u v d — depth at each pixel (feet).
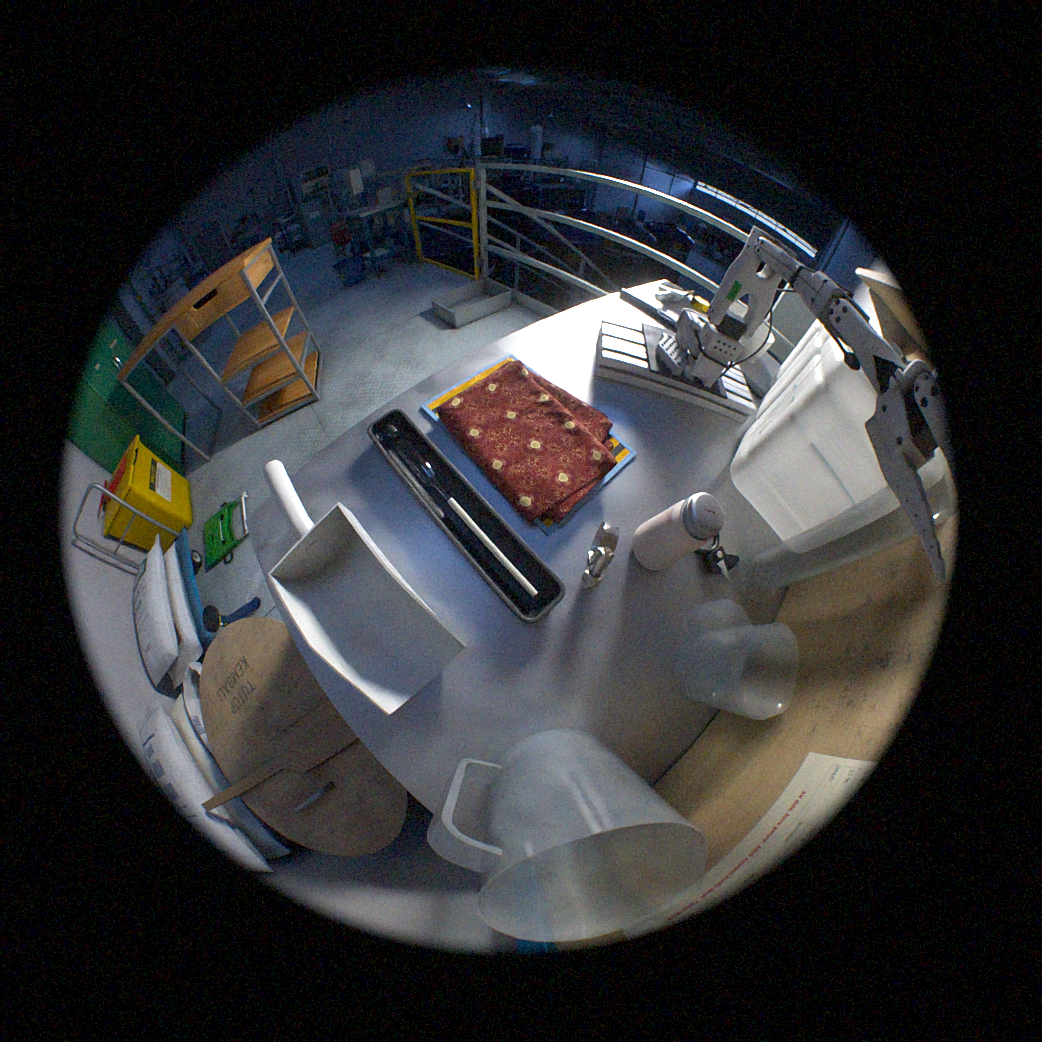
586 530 1.029
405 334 5.522
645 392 1.300
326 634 0.760
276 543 0.978
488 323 5.642
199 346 6.691
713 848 0.237
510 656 0.866
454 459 1.128
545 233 13.960
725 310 0.726
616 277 20.230
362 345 5.429
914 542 0.269
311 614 0.773
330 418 4.627
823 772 0.181
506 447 1.072
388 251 6.586
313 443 4.423
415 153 14.604
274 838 0.975
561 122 15.365
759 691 0.649
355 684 0.683
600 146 21.156
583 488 1.028
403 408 1.227
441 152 15.864
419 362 5.132
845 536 0.694
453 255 9.408
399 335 5.515
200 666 1.685
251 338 3.576
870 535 0.529
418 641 0.858
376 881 0.638
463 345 5.324
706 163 15.098
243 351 3.422
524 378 1.188
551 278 16.799
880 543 0.453
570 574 0.970
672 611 0.917
